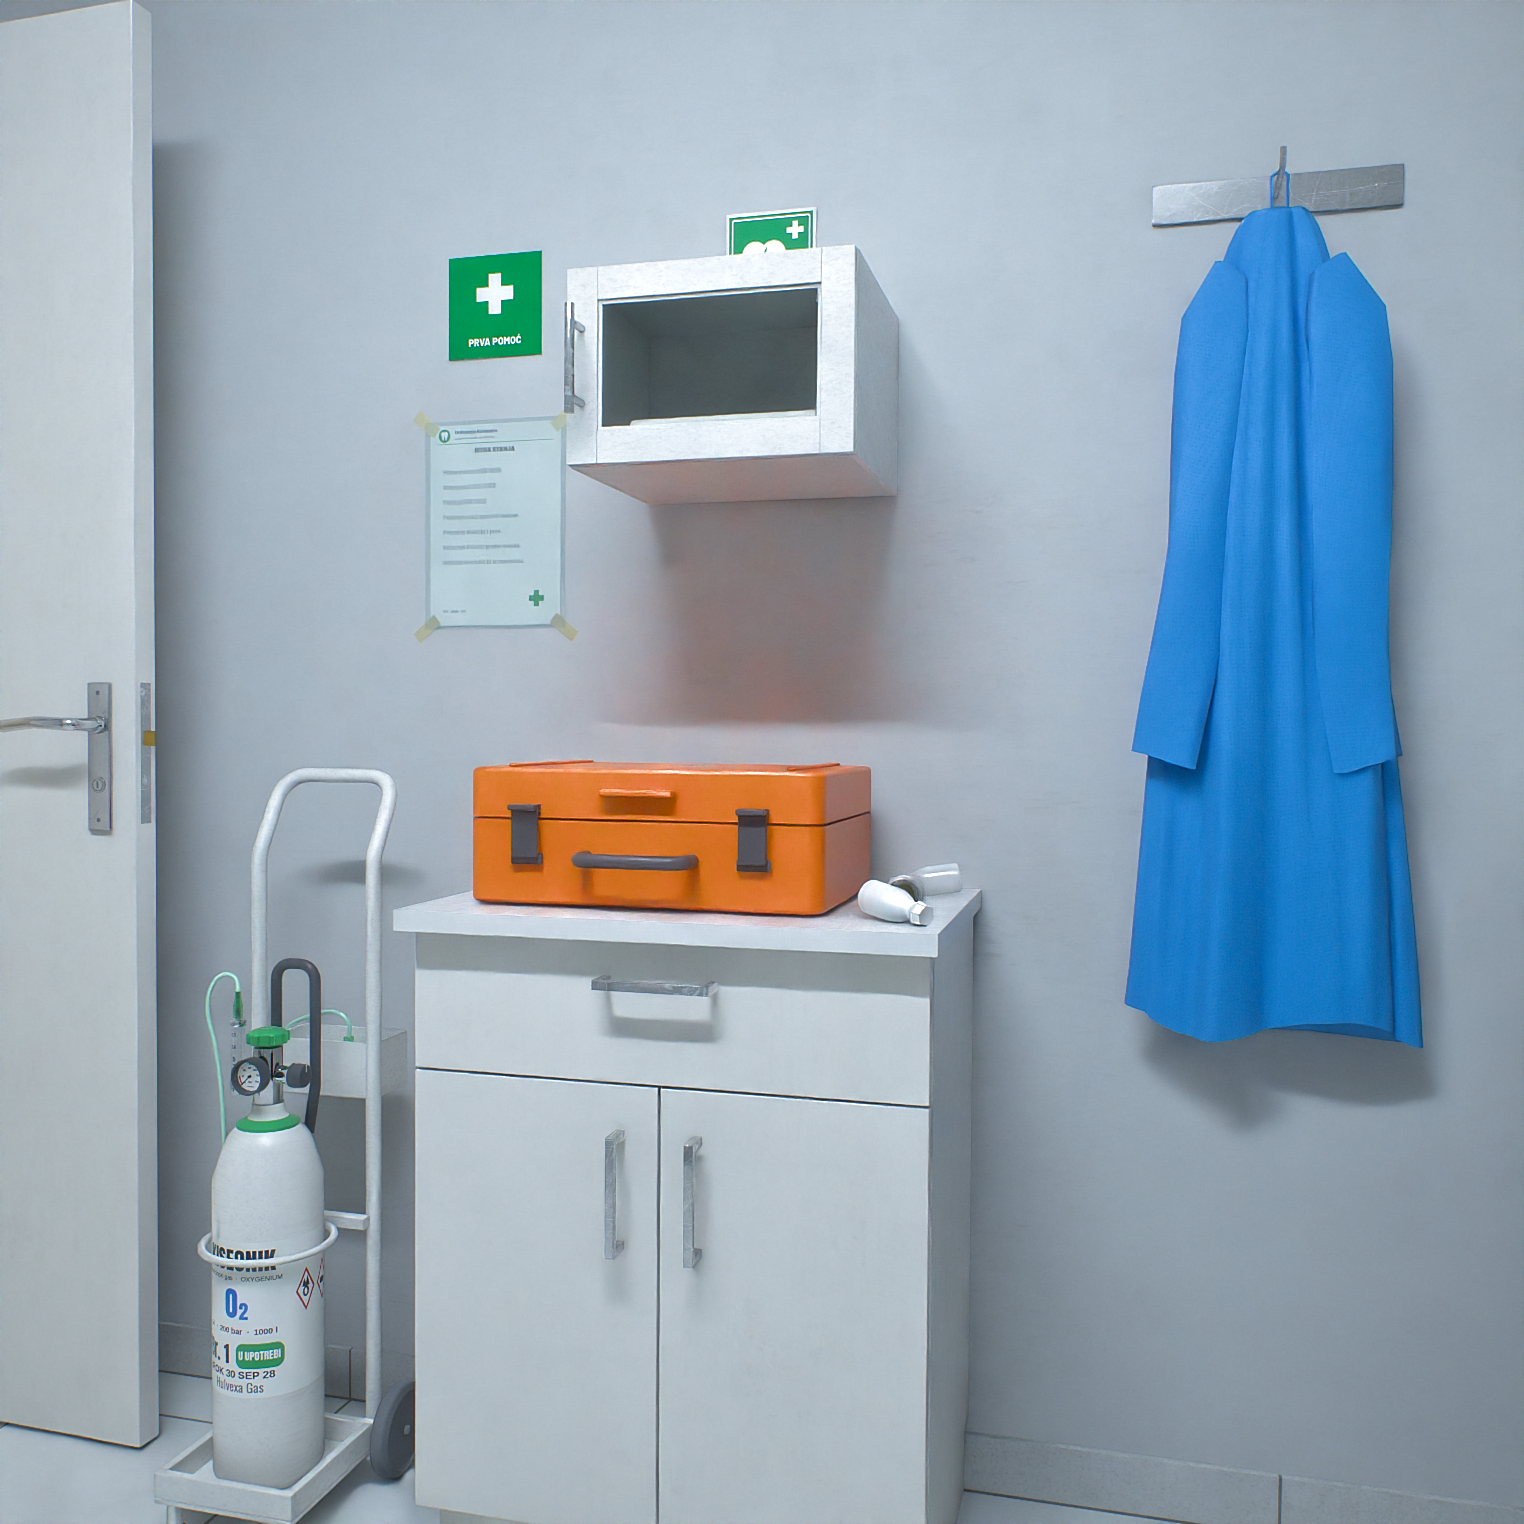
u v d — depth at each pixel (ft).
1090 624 5.996
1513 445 5.552
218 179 7.064
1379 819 5.457
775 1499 5.083
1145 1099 5.985
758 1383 5.089
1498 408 5.562
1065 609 6.022
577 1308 5.269
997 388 6.074
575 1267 5.267
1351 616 5.394
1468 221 5.574
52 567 6.501
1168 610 5.572
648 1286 5.192
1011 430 6.063
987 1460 6.168
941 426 6.142
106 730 6.404
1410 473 5.652
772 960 5.032
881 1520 4.981
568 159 6.568
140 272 6.372
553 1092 5.273
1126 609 5.956
